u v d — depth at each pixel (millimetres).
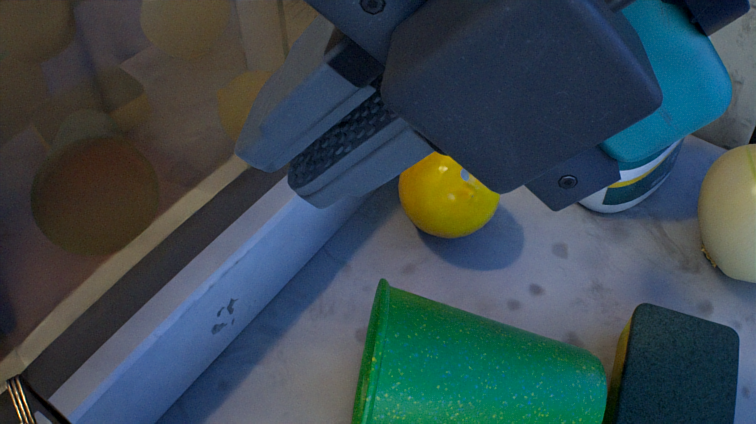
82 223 1503
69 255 1416
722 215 284
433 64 80
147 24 1315
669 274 322
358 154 137
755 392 257
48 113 1573
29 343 235
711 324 258
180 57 1320
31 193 1605
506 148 91
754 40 346
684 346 251
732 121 400
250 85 1226
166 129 1603
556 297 315
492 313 310
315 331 305
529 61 77
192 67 1316
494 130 88
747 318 294
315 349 297
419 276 330
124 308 251
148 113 1610
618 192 341
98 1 1387
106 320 246
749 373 267
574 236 348
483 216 308
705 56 94
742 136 401
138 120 1683
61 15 1468
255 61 1162
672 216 357
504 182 97
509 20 73
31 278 1358
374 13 98
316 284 328
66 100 1615
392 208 371
